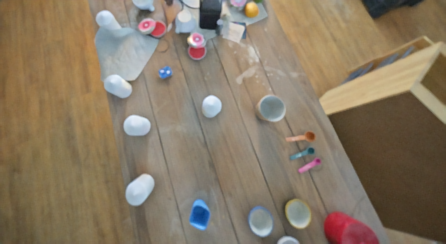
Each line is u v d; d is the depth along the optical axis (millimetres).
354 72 1664
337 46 1829
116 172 1519
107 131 1604
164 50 943
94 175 1512
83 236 1400
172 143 824
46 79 1726
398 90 846
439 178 867
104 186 1491
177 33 969
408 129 869
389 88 919
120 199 1467
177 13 1001
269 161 806
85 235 1402
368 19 1912
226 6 1014
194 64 924
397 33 1871
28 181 1498
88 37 1843
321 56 1800
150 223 743
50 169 1522
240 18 994
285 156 812
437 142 808
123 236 1401
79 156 1550
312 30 1875
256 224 733
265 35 969
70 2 1950
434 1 1975
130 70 913
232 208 758
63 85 1711
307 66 1772
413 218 1058
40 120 1626
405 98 822
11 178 1503
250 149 819
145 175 773
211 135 834
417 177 938
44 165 1530
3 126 1611
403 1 1692
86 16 1906
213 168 798
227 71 915
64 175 1511
